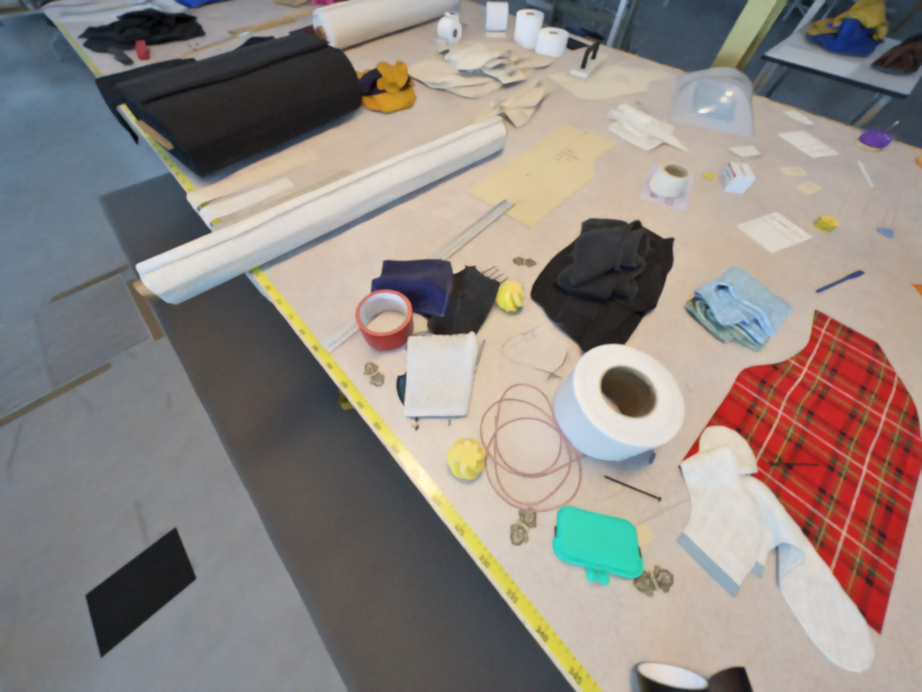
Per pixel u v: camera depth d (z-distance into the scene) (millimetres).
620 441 401
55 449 1319
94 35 1352
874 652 378
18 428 1361
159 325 1653
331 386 1487
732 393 549
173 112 721
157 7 1564
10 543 1146
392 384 547
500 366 570
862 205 848
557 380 557
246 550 1150
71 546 1145
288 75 849
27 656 993
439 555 1149
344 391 538
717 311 590
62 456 1305
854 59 1762
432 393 523
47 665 984
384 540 1170
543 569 414
